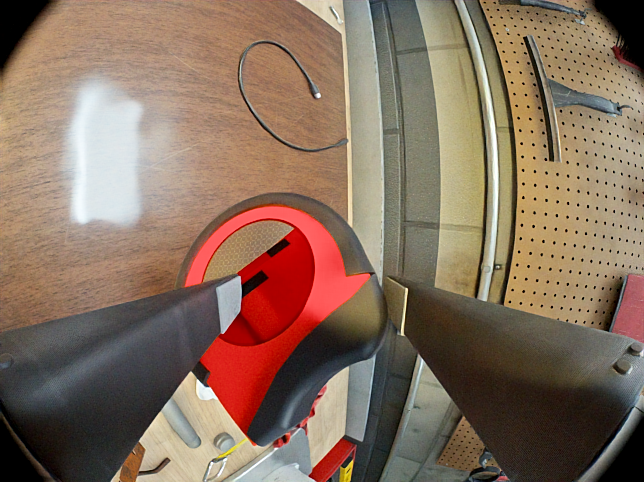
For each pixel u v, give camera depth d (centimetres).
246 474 32.2
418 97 43.5
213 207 28.3
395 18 40.1
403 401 58.1
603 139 19.1
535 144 30.0
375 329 9.5
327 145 46.0
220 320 9.2
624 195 17.9
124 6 10.7
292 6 31.6
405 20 39.0
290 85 35.7
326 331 10.0
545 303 32.8
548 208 30.8
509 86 29.8
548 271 32.1
